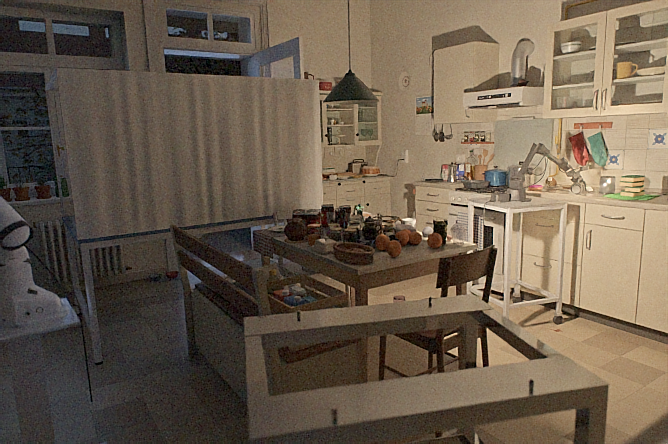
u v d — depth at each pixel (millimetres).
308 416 1042
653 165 3415
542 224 3578
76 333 3469
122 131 2851
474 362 1792
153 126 2941
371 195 5622
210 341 2760
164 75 2942
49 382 2767
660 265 2932
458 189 4195
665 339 3023
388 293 4143
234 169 3269
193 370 2860
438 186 4410
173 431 2266
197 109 3079
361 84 2659
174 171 3050
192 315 3021
